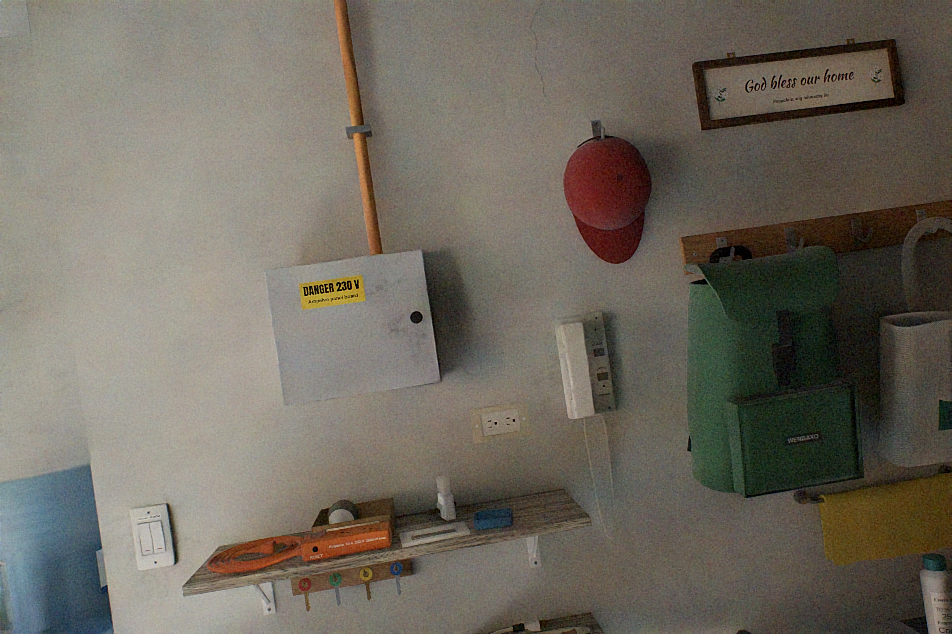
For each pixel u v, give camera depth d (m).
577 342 1.429
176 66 1.432
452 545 1.229
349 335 1.355
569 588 1.475
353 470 1.444
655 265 1.506
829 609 1.521
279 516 1.430
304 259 1.445
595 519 1.483
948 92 1.570
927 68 1.567
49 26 1.413
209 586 1.193
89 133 1.415
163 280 1.421
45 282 1.880
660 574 1.492
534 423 1.477
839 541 1.460
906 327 1.396
